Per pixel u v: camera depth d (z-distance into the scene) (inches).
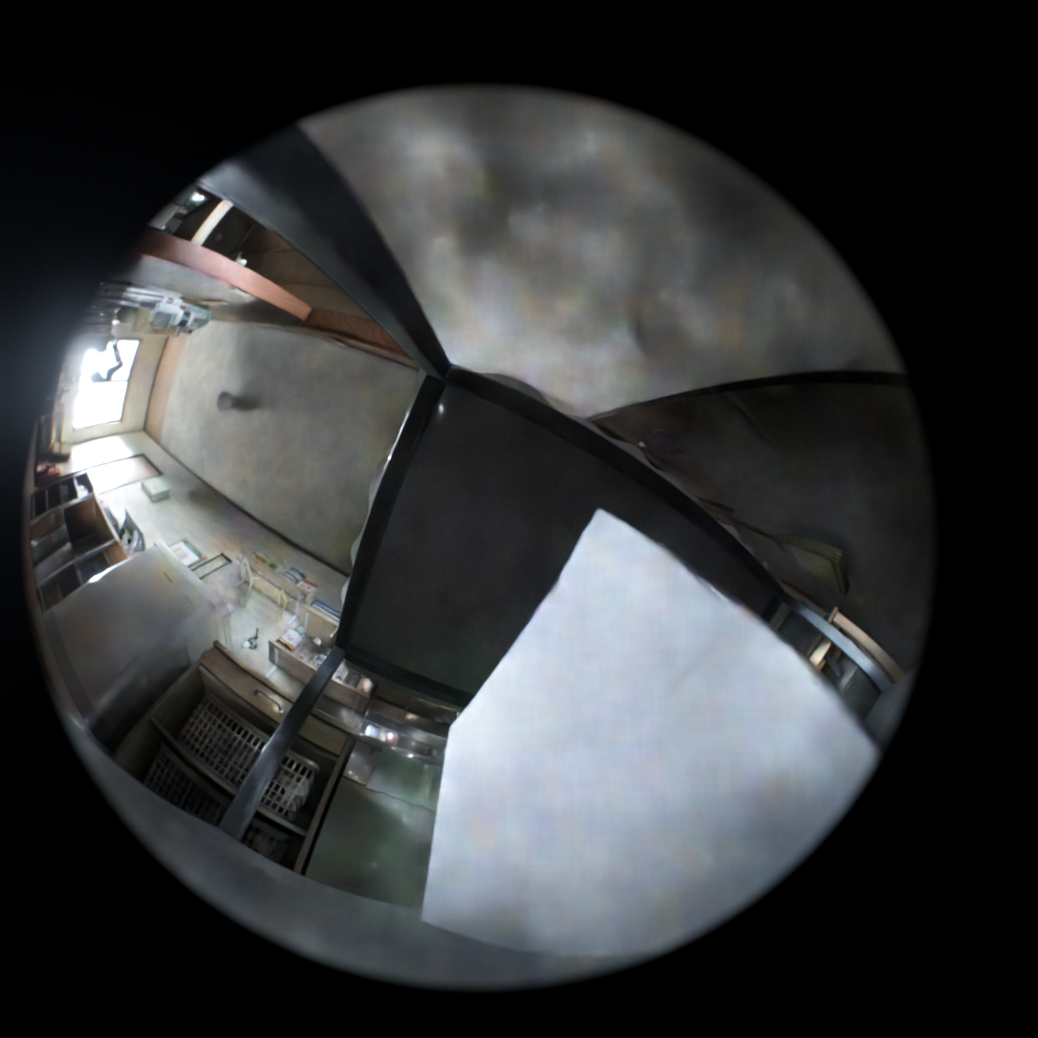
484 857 4.43
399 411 76.56
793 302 2.42
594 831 2.89
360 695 49.03
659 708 3.70
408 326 8.53
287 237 2.43
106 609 12.01
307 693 18.10
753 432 14.11
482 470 20.03
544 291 12.43
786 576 36.30
